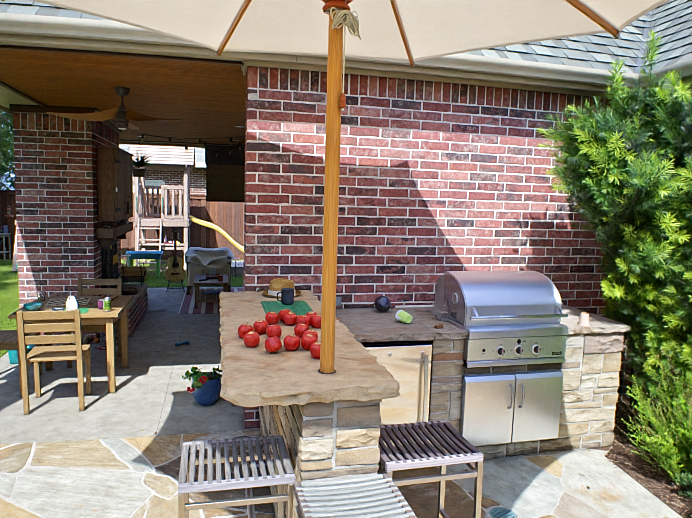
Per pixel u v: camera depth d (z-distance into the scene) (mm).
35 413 4310
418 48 3453
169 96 5422
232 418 4373
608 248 3729
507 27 2992
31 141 6139
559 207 4584
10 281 10460
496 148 4385
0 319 7348
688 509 3165
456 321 3804
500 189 4435
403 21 3190
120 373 5370
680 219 3581
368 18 3144
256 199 3989
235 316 3165
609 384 3948
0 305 8203
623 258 3768
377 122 4131
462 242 4410
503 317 3616
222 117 6805
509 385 3694
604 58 4353
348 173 4127
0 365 5462
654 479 3526
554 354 3750
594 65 4234
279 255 4076
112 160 6585
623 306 3916
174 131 8424
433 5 2944
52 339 4258
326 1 2022
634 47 4635
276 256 4069
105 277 7007
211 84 4795
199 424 4234
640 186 3283
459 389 3669
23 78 4653
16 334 5010
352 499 1963
